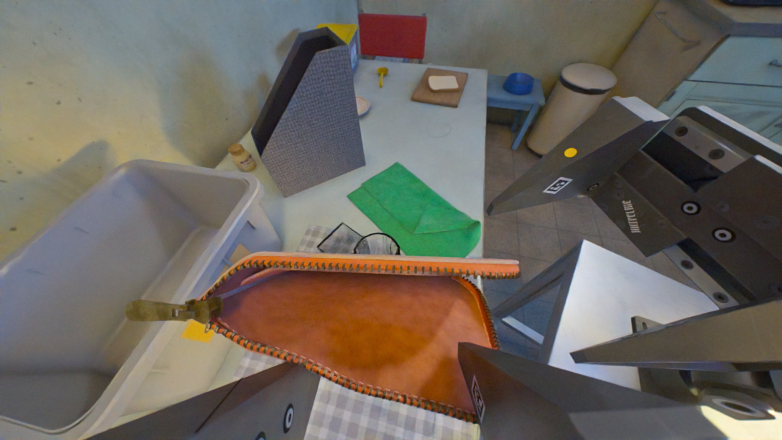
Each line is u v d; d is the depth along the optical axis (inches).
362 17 50.10
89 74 19.28
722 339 3.72
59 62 17.76
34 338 15.00
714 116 5.16
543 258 52.97
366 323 5.63
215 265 14.07
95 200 16.90
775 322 3.51
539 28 59.30
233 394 2.80
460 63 69.35
